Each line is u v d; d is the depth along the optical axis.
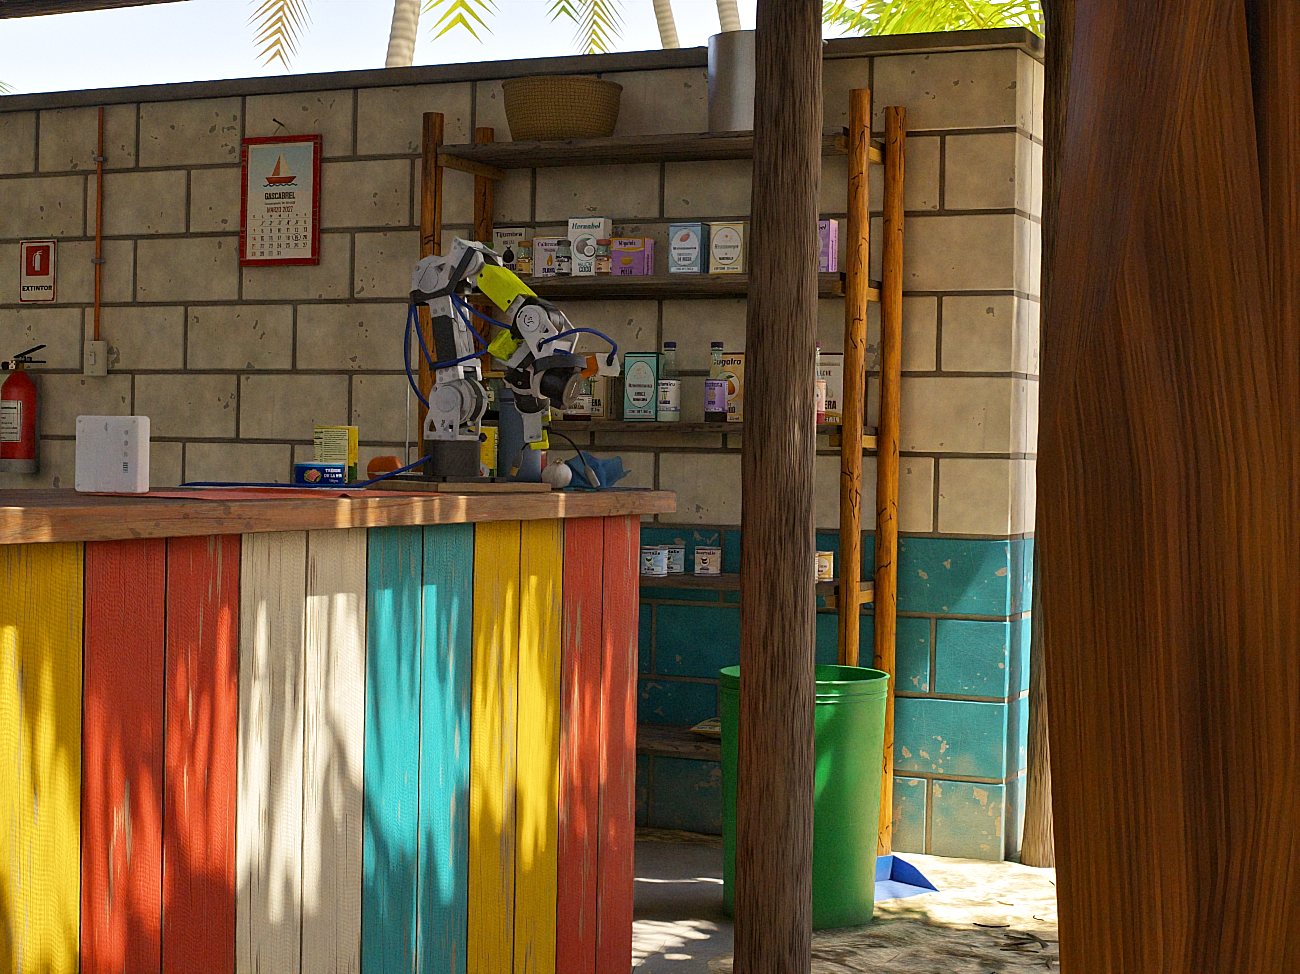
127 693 2.496
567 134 5.679
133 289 6.667
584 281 5.593
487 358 6.067
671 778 5.901
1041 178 5.722
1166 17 0.137
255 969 2.742
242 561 2.699
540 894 3.464
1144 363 0.138
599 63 5.956
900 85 5.618
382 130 6.280
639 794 5.941
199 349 6.555
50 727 2.374
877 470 5.576
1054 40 5.470
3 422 6.703
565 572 3.521
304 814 2.839
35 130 6.826
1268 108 0.127
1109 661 0.142
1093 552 0.144
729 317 5.825
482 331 6.057
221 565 2.659
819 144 3.705
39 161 6.816
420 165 6.228
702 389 5.858
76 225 6.755
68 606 2.398
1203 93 0.131
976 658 5.539
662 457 5.909
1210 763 0.134
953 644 5.565
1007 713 5.526
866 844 4.761
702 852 5.589
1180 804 0.137
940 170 5.580
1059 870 0.148
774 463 3.684
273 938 2.778
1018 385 5.551
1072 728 0.146
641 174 5.932
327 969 2.896
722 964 4.368
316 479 3.503
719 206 5.834
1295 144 0.125
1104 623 0.143
